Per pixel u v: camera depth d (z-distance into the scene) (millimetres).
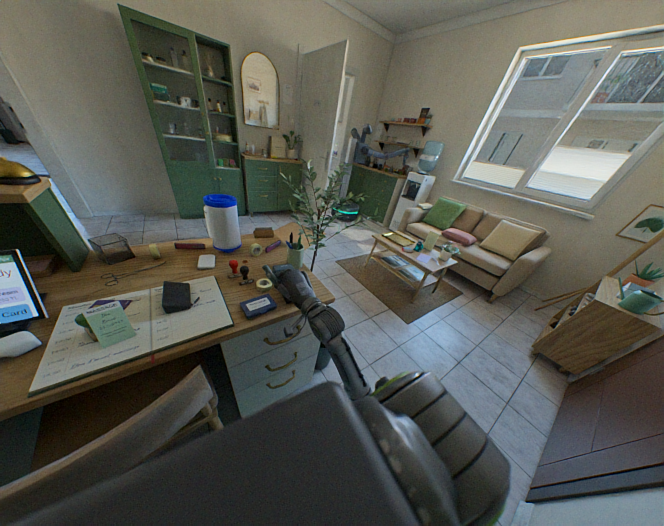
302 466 104
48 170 2047
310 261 2351
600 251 2012
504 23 2190
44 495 290
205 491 93
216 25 2140
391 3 2423
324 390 138
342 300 1869
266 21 2316
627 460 711
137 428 340
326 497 97
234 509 90
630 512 603
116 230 2266
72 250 638
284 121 2983
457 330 1773
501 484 144
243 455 105
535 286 2469
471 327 1833
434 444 161
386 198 3442
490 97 2415
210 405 636
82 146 2122
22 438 574
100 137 2152
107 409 581
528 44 2088
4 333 446
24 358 423
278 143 2949
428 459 146
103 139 2170
